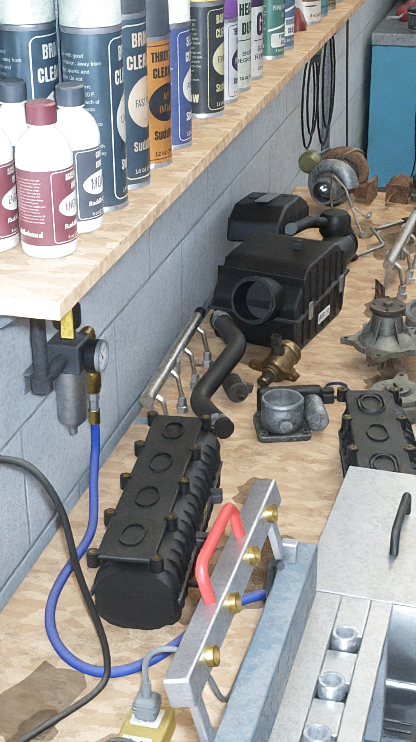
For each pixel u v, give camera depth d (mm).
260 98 1826
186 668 913
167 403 2235
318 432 2131
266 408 2100
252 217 2691
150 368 2350
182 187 1464
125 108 1380
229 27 1752
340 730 1057
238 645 1607
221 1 1669
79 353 1710
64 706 1504
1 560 1738
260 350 2440
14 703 1509
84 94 1241
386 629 1183
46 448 1863
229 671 1560
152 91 1459
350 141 4532
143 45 1368
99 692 1517
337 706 1084
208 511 1807
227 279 2443
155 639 1620
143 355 2297
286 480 1985
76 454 1996
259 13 1901
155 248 2299
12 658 1587
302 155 3184
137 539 1627
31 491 1822
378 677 1248
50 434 1873
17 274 1179
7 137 1204
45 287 1148
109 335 2094
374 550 1398
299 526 1862
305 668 1131
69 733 1461
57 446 1907
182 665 918
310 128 3717
